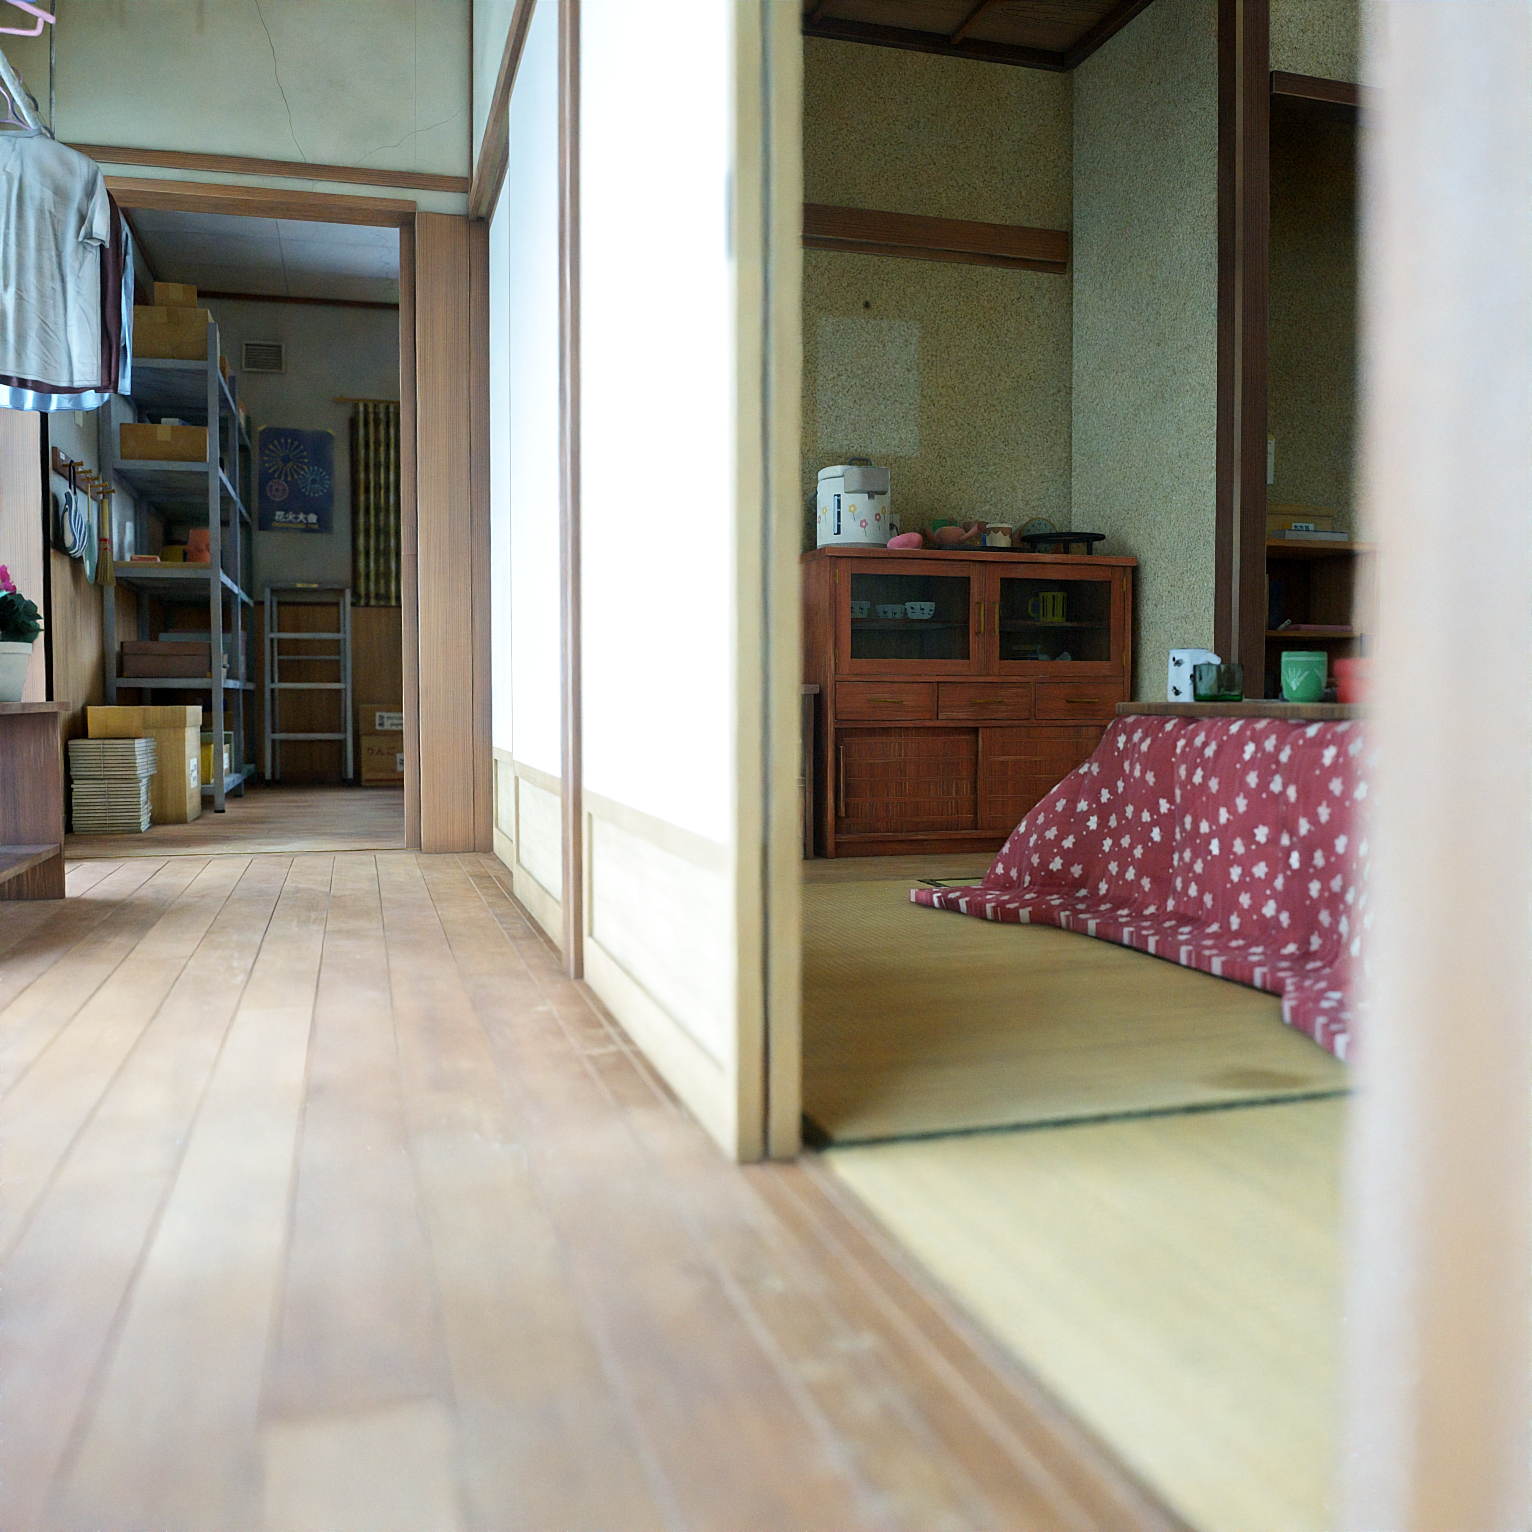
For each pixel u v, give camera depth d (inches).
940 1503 28.66
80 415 181.32
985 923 103.56
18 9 134.15
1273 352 176.65
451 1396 33.14
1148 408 152.25
